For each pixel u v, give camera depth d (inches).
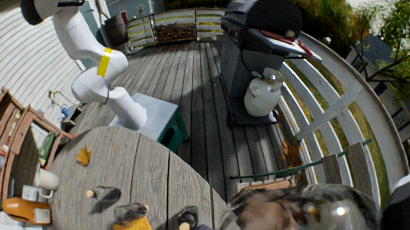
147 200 8.03
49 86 27.36
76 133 41.28
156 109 23.77
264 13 17.87
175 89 58.39
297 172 15.30
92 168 9.07
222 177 33.42
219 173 34.26
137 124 20.01
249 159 36.60
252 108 35.28
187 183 9.25
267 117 40.11
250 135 42.21
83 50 6.85
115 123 21.61
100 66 9.58
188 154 38.31
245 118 39.97
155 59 83.07
